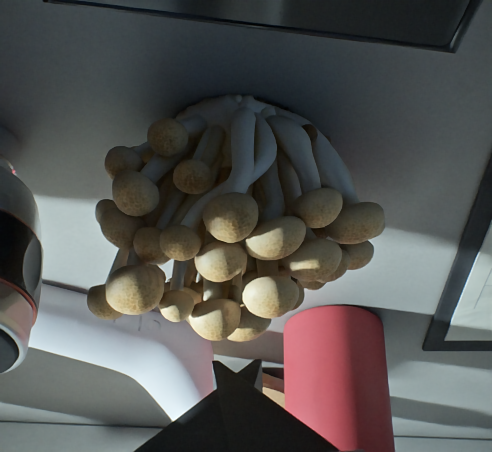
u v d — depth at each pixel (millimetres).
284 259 281
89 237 377
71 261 395
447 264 395
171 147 276
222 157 298
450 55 281
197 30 272
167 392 430
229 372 181
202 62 285
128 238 276
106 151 325
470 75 289
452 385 516
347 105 302
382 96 298
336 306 426
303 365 416
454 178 338
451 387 519
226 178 299
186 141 278
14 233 278
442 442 591
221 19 227
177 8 224
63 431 572
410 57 282
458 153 325
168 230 258
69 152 326
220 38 275
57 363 493
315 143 292
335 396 400
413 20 227
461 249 378
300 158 278
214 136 288
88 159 330
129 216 275
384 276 405
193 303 277
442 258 390
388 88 295
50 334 411
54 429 572
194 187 271
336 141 319
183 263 288
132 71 288
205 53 281
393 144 320
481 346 462
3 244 274
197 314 279
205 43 277
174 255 259
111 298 267
